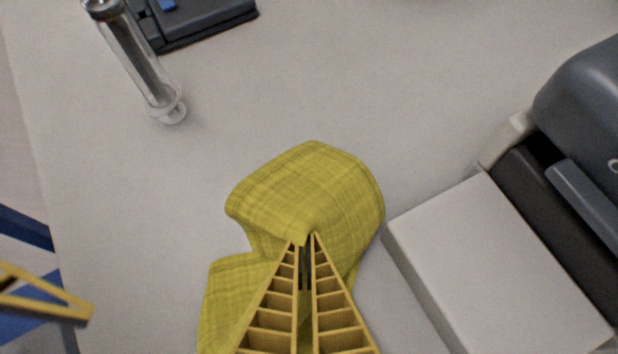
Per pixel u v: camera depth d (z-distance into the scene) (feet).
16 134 4.491
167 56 1.091
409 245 0.734
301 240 0.613
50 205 0.907
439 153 0.941
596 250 0.626
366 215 0.777
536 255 0.720
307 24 1.130
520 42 1.082
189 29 1.061
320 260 0.599
